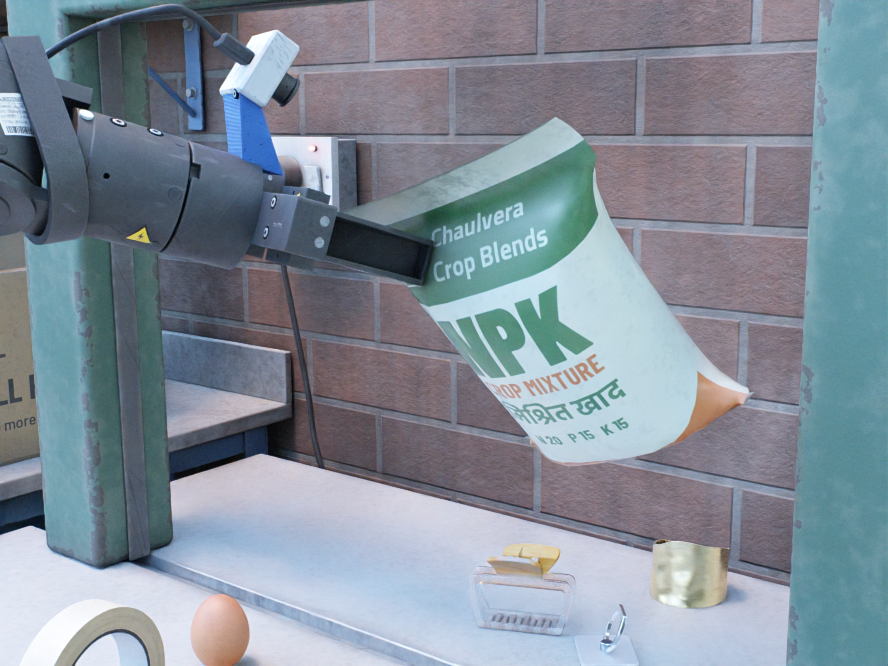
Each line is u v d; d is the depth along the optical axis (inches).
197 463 56.69
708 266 44.02
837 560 23.81
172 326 65.25
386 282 54.52
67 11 37.60
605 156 46.11
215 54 59.62
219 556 42.72
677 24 43.33
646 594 39.03
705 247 43.98
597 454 24.00
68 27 37.98
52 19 38.09
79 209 20.07
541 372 22.78
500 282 22.22
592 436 23.58
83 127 20.19
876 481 23.05
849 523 23.53
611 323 22.07
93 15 37.52
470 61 49.56
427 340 53.45
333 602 38.56
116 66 39.50
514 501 51.65
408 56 51.65
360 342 56.18
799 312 42.03
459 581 40.24
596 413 23.03
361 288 55.60
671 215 44.67
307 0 32.60
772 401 43.20
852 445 23.25
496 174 21.77
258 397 60.59
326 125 55.44
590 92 46.10
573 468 49.36
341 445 58.08
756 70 41.68
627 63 44.88
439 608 38.03
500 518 46.58
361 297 55.68
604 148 46.08
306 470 53.16
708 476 45.36
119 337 40.80
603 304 21.91
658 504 46.98
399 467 55.79
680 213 44.42
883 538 23.13
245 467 53.69
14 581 40.52
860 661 23.82
